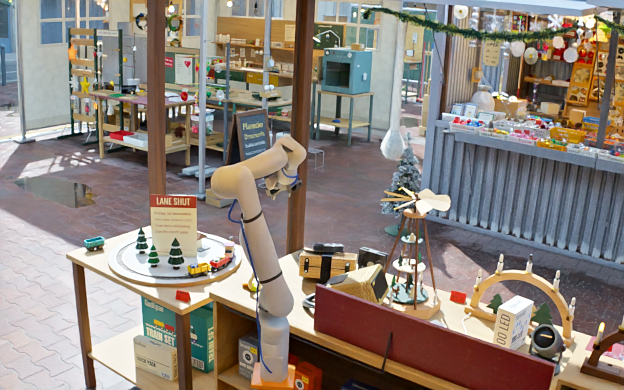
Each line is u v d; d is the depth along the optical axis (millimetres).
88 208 5818
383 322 1971
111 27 9111
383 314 1964
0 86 13485
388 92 9206
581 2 4359
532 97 7877
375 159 8190
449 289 4524
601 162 4636
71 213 5660
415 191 5504
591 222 5047
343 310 2057
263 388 2001
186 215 2849
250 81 9552
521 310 2005
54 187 6396
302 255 2473
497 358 1757
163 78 3175
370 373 2583
